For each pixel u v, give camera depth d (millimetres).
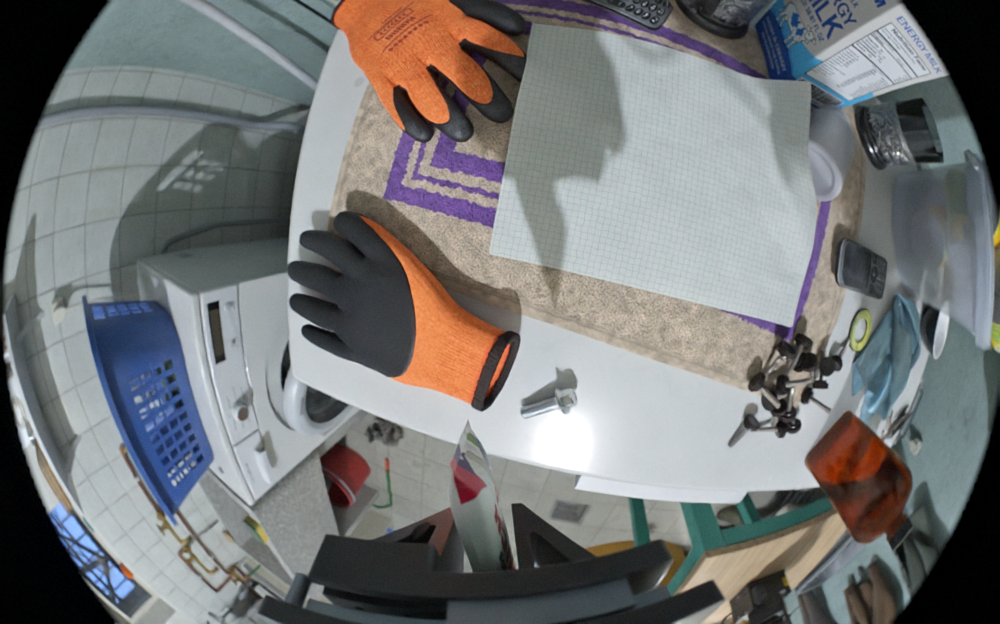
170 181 528
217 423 455
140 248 474
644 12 159
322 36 468
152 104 318
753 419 228
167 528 415
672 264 222
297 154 1080
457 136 218
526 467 1304
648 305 233
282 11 314
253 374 571
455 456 86
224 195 785
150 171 430
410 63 195
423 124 220
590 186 222
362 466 1470
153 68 236
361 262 244
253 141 823
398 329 243
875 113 93
